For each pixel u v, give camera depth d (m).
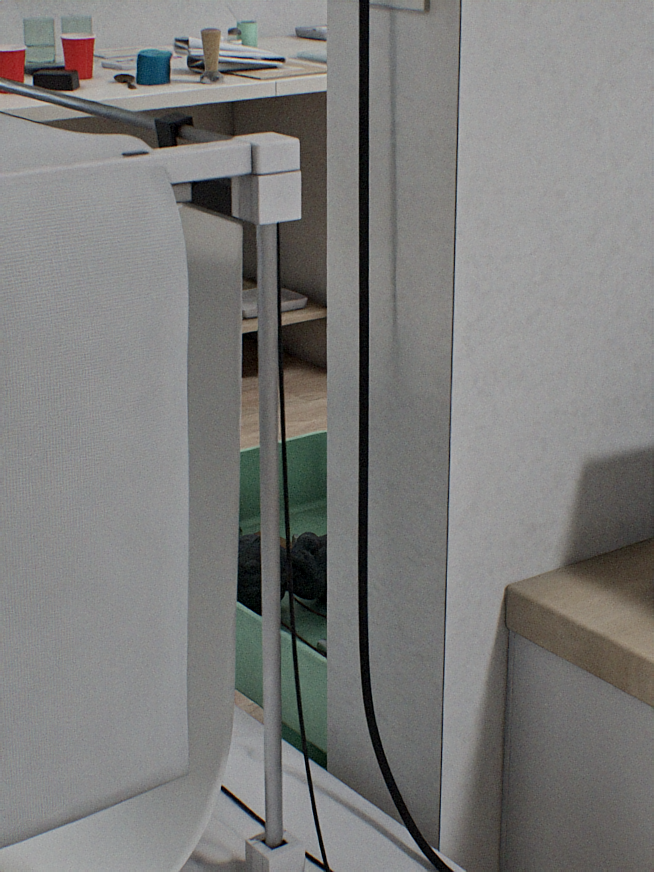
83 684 0.827
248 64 3.898
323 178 4.278
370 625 1.089
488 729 1.072
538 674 1.041
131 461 0.805
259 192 0.825
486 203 0.949
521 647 1.049
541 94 0.951
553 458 1.039
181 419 0.821
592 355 1.034
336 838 1.049
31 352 0.759
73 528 0.795
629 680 0.968
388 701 1.090
